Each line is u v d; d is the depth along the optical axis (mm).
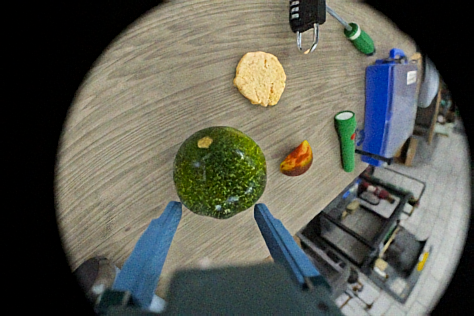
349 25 174
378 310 1247
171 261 200
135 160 130
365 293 1435
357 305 1362
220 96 151
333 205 1912
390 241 1389
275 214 287
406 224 1843
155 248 73
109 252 143
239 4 113
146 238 77
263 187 133
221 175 101
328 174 337
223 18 114
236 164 105
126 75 96
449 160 1999
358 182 2020
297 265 79
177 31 101
